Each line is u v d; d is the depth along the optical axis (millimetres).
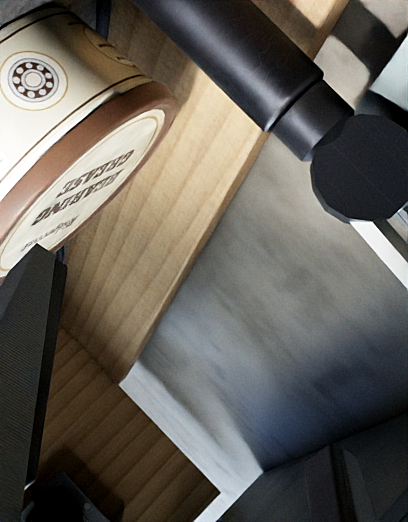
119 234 783
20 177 434
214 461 1229
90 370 1156
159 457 1142
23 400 97
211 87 513
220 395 1015
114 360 1089
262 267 716
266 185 625
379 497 554
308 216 612
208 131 550
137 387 1262
